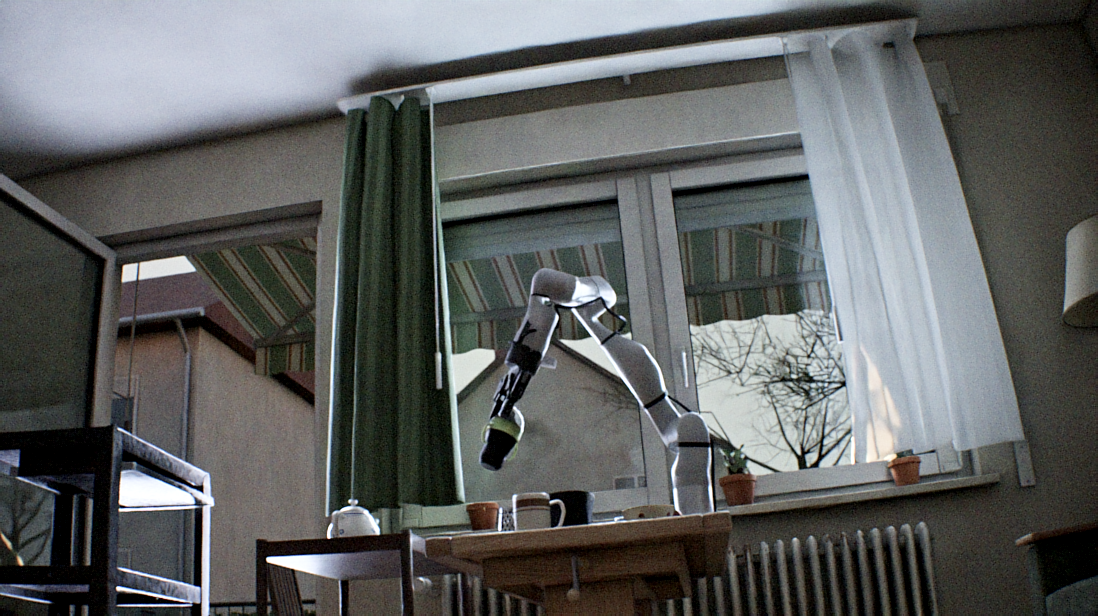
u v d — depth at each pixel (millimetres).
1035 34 3493
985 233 3274
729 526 1892
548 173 3726
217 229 3976
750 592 2890
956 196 3339
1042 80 3424
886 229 3164
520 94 3805
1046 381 3063
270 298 5196
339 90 3757
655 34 3538
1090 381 3031
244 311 5313
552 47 3585
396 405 3270
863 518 3039
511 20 3420
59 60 3399
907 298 3043
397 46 3520
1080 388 3031
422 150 3661
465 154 3747
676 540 2054
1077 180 3270
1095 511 2889
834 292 3155
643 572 1966
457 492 3097
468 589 2925
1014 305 3170
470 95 3712
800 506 3033
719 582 2917
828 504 3020
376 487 3138
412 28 3426
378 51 3540
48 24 3197
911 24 3383
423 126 3702
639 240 3591
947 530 2972
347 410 3307
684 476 2414
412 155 3546
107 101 3681
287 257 4874
